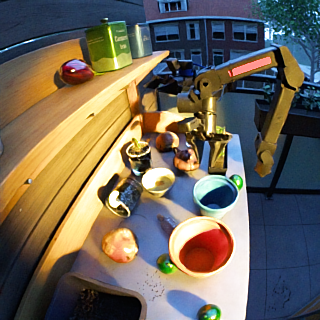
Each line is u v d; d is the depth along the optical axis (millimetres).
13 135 201
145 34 512
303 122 851
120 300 315
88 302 309
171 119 843
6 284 222
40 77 312
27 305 230
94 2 443
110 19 560
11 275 245
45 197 386
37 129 196
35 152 160
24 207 319
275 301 816
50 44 337
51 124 199
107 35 350
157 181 616
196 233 404
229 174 630
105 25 335
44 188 383
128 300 316
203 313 262
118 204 505
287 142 1153
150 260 425
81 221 471
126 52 417
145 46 534
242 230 454
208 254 413
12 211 285
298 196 1467
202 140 538
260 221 1367
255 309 818
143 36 511
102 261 429
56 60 346
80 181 525
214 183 503
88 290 334
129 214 512
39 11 264
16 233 288
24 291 266
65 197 459
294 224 1255
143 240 474
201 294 338
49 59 324
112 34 354
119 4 591
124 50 407
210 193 519
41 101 317
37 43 297
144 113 857
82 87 326
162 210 549
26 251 307
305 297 740
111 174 635
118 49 386
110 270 407
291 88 410
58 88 373
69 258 407
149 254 439
